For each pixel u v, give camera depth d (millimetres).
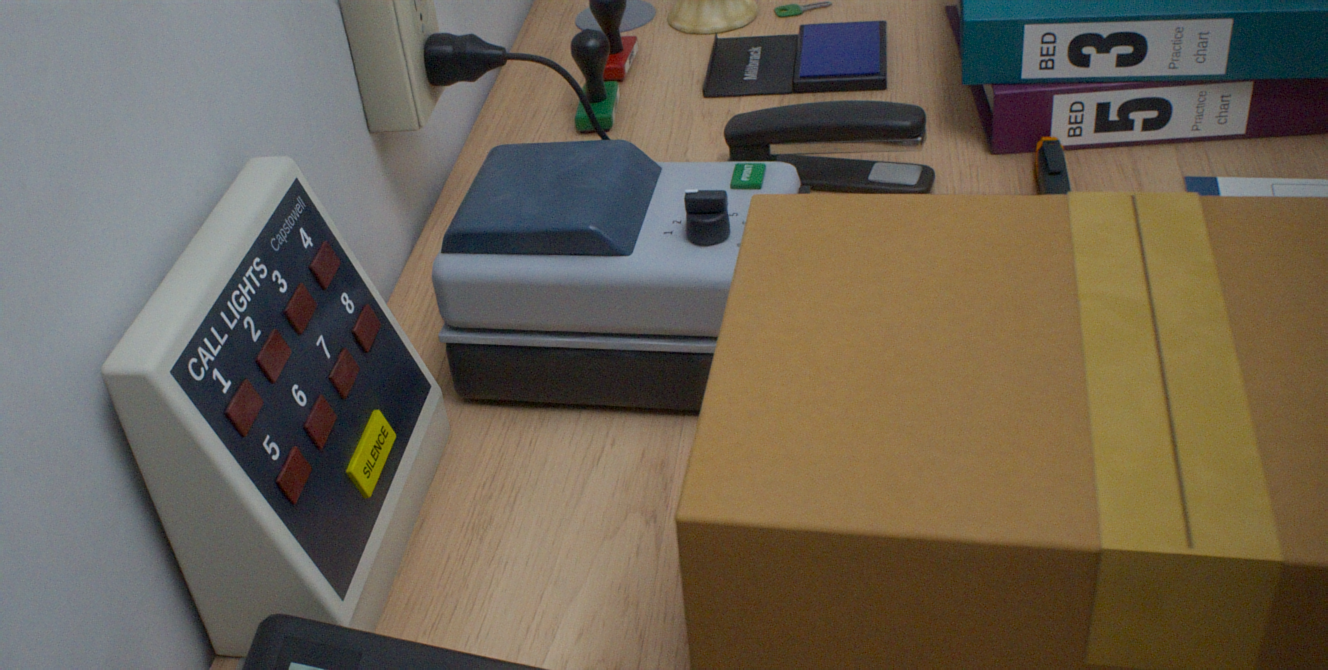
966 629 425
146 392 600
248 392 644
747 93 1104
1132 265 494
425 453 781
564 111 1140
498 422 824
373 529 710
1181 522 392
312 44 847
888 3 1201
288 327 690
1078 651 417
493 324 794
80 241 603
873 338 487
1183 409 429
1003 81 945
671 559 708
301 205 729
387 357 765
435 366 881
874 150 941
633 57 1185
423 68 923
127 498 643
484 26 1211
